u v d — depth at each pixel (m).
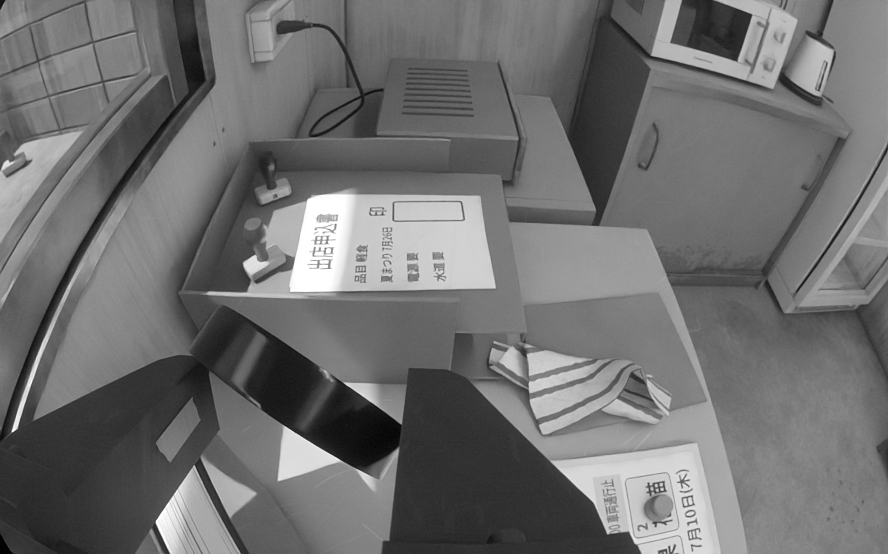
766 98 1.022
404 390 0.508
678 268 1.555
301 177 0.586
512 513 0.069
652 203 1.327
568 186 0.816
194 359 0.119
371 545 0.387
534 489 0.076
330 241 0.509
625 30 1.147
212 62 0.433
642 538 0.396
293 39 0.771
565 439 0.480
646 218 1.373
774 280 1.622
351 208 0.548
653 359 0.552
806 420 1.257
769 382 1.366
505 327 0.453
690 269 1.563
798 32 1.216
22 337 0.186
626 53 1.116
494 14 1.275
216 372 0.094
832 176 1.249
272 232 0.515
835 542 0.929
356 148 0.577
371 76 1.417
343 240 0.511
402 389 0.508
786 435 1.221
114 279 0.306
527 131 0.933
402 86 0.821
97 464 0.065
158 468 0.088
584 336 0.570
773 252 1.554
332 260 0.490
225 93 0.509
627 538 0.054
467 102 0.792
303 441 0.454
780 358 1.439
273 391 0.093
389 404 0.495
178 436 0.100
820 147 1.172
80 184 0.247
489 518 0.068
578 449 0.472
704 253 1.542
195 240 0.467
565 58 1.390
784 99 1.059
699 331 1.505
